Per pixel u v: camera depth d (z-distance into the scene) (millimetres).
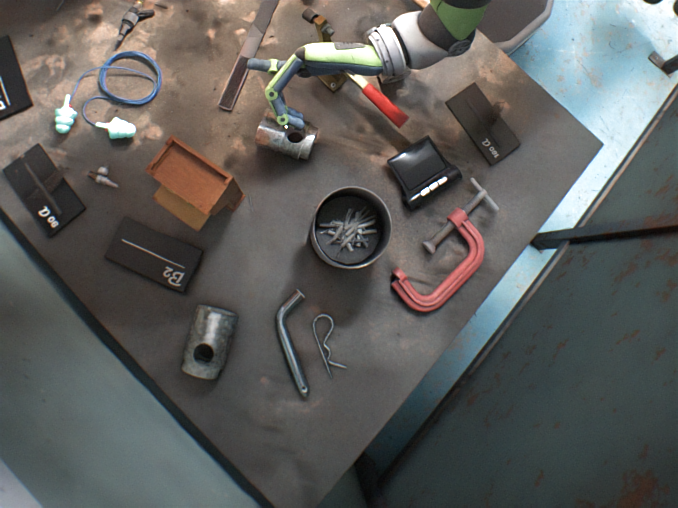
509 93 932
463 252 842
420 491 1083
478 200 849
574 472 765
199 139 847
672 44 1990
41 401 512
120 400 658
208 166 661
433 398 1538
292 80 894
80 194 801
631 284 1046
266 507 744
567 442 834
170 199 701
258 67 769
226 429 730
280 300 791
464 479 989
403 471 1218
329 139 871
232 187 705
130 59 872
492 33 1619
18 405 475
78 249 777
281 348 771
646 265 1053
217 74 882
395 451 1484
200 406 735
